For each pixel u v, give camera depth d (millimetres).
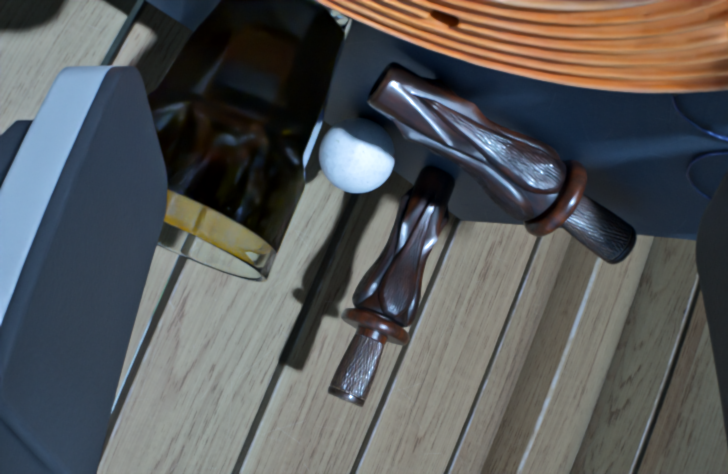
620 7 191
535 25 222
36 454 57
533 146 330
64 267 57
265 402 532
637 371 691
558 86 289
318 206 526
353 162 390
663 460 637
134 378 464
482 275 639
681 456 625
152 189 77
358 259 555
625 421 681
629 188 353
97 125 60
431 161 432
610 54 219
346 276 551
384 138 396
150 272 457
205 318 486
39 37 387
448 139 321
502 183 332
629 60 216
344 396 421
